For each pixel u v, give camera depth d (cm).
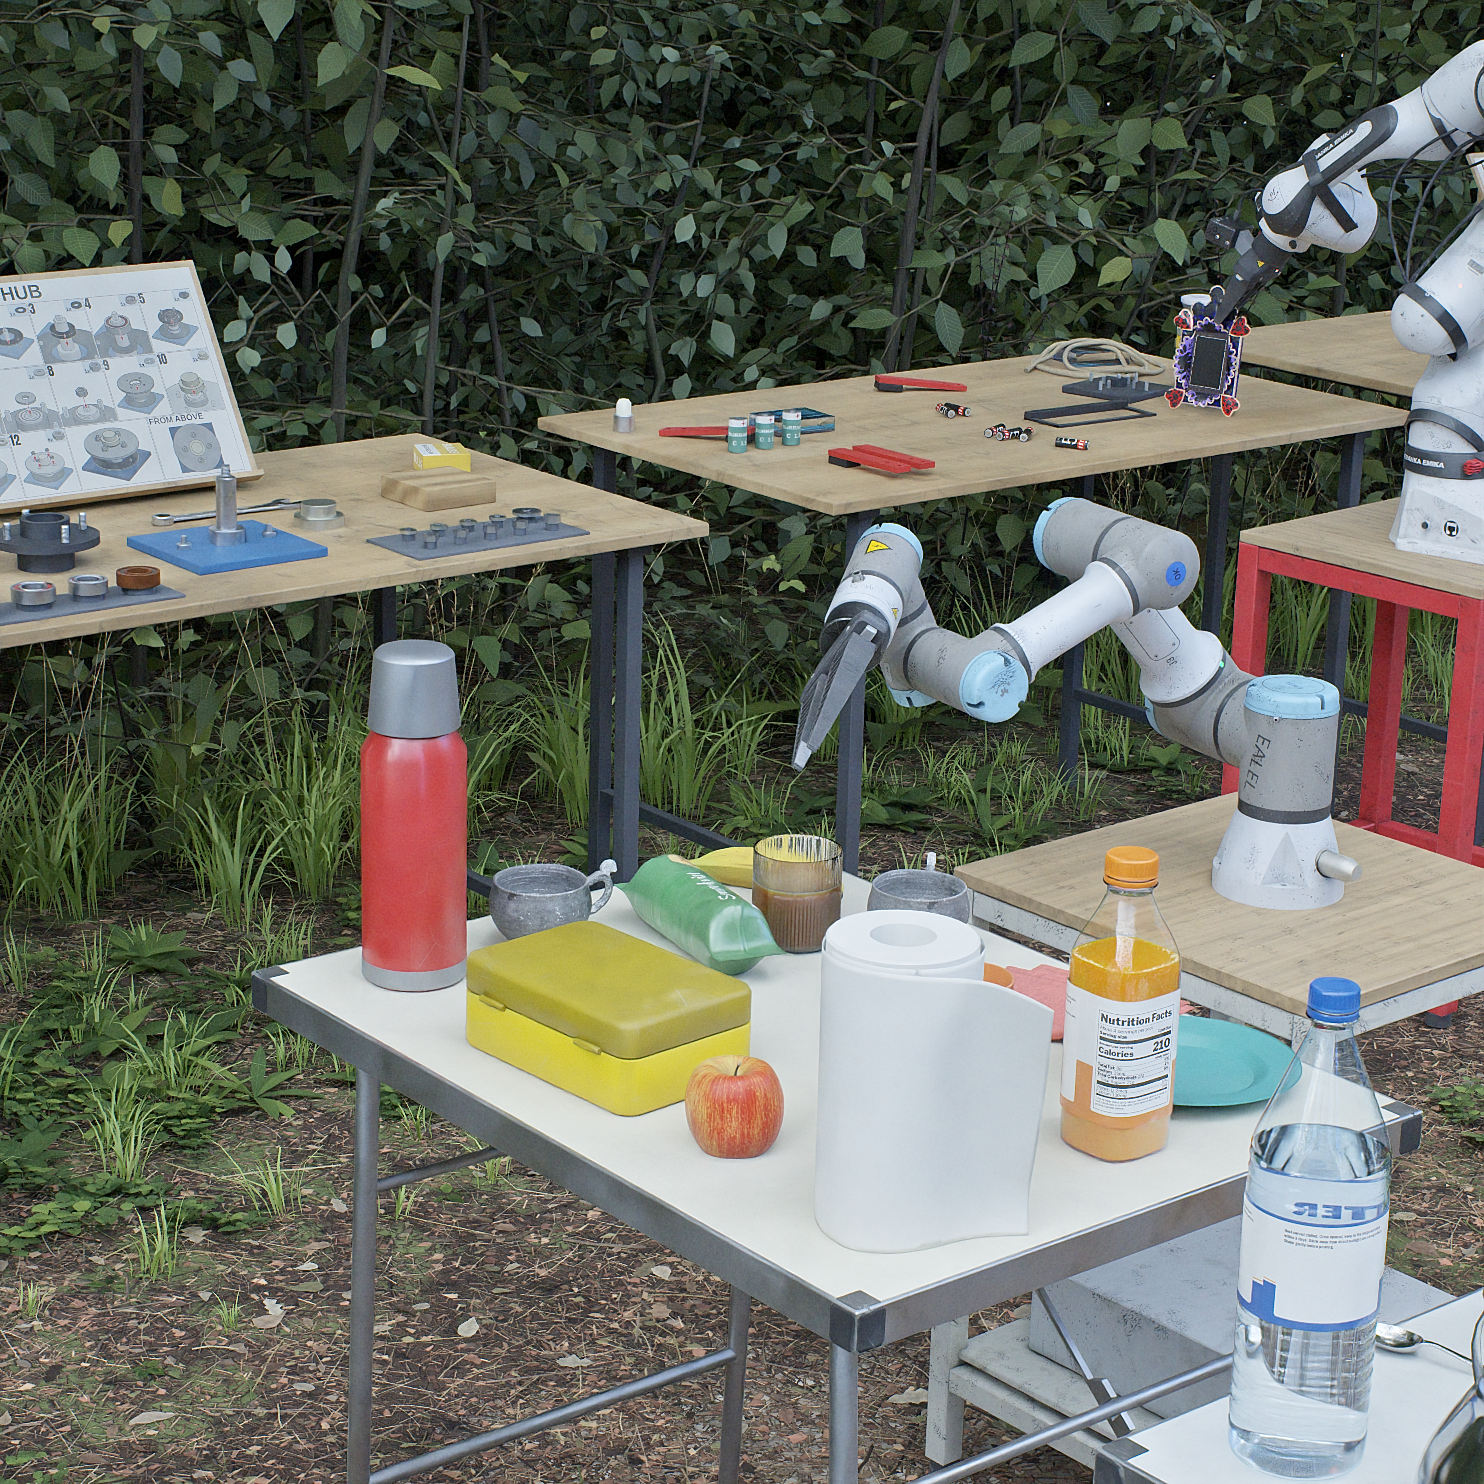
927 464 456.0
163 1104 421.9
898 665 303.4
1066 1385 331.9
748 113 714.2
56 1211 391.1
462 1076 263.2
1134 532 304.2
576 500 436.6
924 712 605.2
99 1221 390.6
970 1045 230.7
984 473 459.9
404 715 273.9
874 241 697.2
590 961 266.3
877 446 475.7
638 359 616.9
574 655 586.2
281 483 441.8
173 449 432.3
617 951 268.7
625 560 424.5
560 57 673.2
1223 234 496.0
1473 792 459.1
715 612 582.2
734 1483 331.6
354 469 451.4
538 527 419.4
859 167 571.9
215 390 438.8
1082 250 634.4
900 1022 229.1
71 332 429.2
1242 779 316.9
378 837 277.1
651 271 570.4
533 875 294.3
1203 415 504.9
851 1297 227.4
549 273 565.3
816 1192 238.1
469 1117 260.4
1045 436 486.0
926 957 229.5
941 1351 338.3
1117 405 506.9
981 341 647.5
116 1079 425.5
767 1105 248.2
